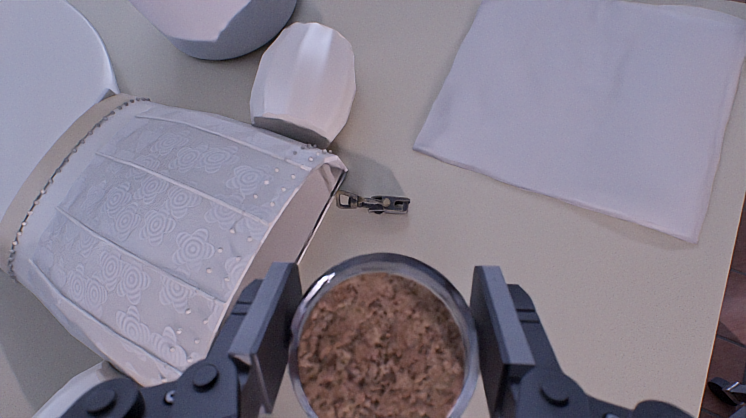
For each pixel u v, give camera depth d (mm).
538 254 415
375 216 459
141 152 429
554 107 469
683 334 368
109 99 531
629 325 378
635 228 408
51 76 625
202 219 370
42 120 571
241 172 391
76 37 653
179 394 76
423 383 99
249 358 86
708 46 455
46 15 686
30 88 622
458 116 489
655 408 71
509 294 100
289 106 423
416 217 451
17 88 628
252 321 94
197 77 583
